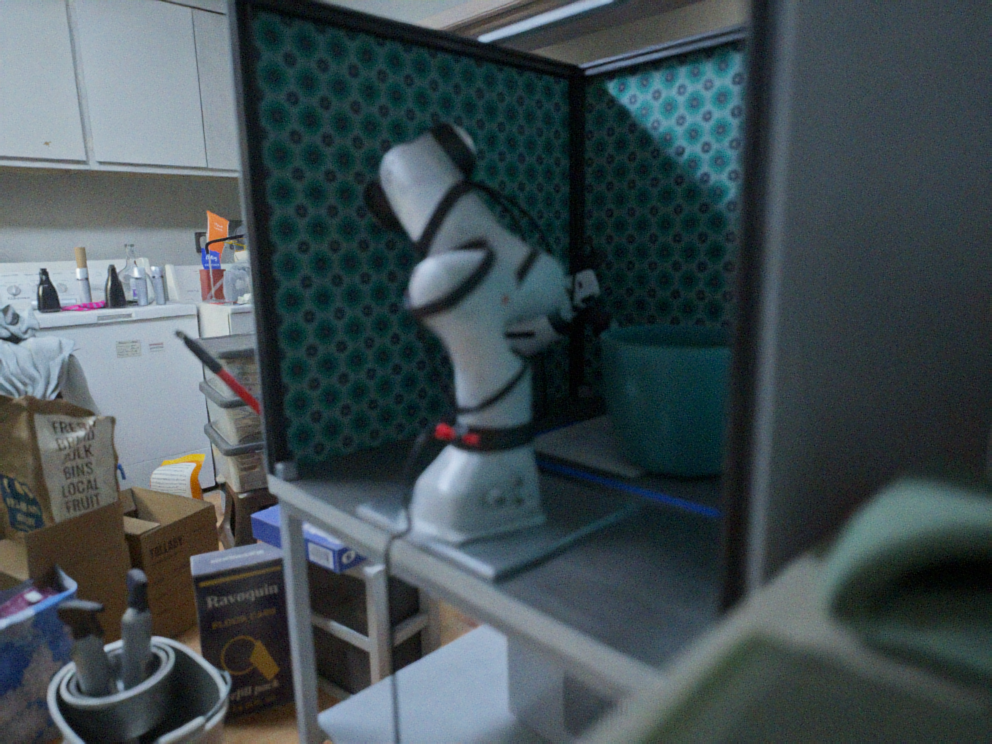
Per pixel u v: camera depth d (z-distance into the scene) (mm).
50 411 1745
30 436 1694
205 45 3349
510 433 963
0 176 3106
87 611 1356
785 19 478
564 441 1404
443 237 991
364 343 1354
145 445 3041
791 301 535
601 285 1728
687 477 1180
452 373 1526
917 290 766
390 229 1185
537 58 1546
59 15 2917
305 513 1178
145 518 2330
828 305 589
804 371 570
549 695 1269
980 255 956
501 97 1524
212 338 2656
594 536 954
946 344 886
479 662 1537
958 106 788
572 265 1751
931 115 722
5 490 1859
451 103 1430
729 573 577
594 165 1688
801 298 547
